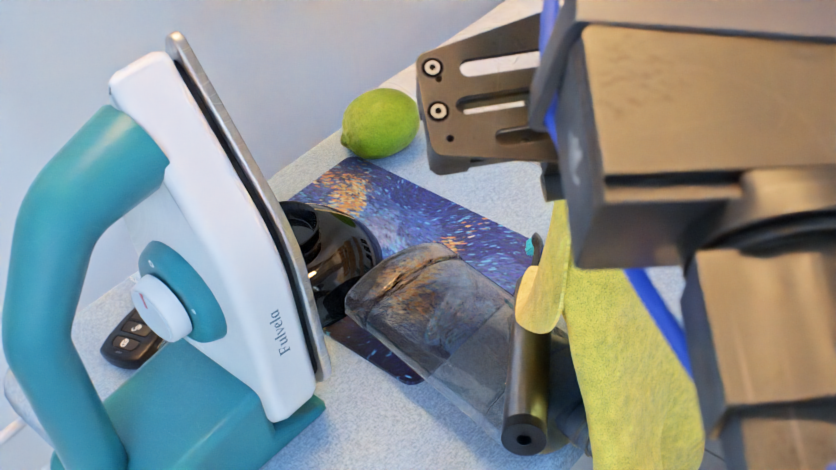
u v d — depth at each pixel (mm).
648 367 540
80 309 796
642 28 216
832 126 204
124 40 726
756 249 199
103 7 702
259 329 505
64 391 471
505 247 695
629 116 205
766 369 187
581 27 218
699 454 650
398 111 764
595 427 511
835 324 187
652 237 213
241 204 477
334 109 935
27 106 687
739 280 196
